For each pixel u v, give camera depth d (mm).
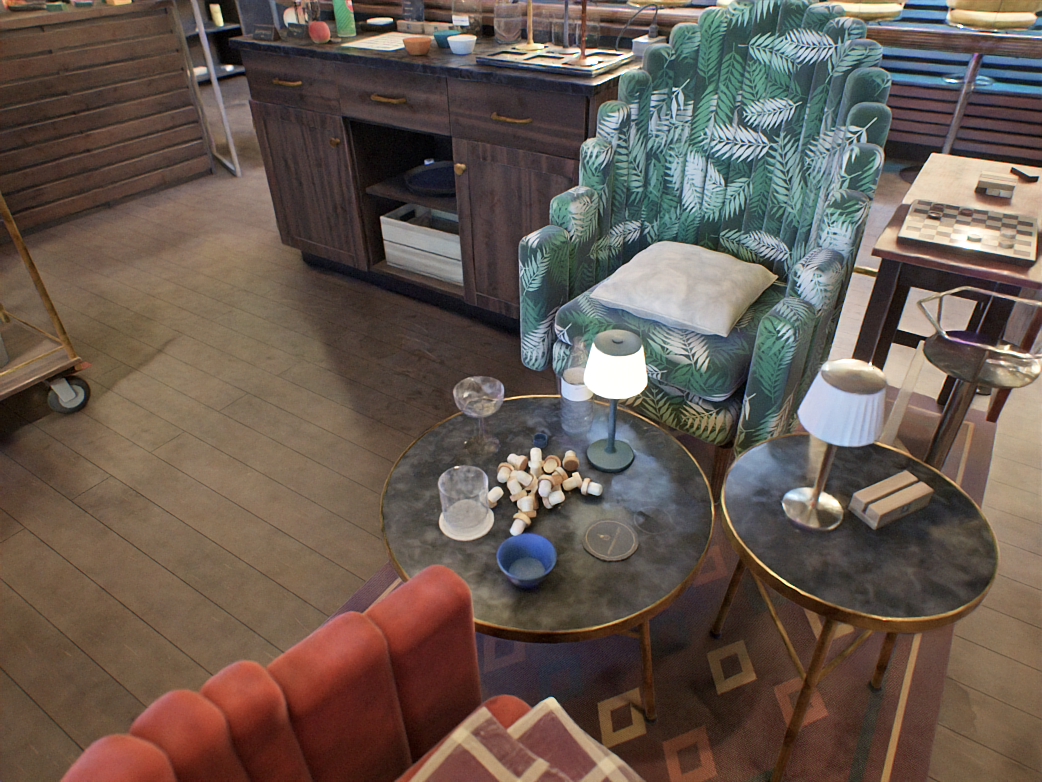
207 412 2219
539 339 1922
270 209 3633
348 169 2572
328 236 2841
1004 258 1348
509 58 2103
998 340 1302
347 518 1832
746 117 1818
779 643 1504
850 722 1361
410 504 1259
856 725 1356
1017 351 1271
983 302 1387
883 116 1482
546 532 1199
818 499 1078
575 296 1969
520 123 2026
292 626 1566
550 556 1118
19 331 2277
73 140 3426
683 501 1253
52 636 1557
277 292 2877
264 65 2546
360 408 2221
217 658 1504
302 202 2826
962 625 1537
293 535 1787
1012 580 1633
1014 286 1334
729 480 1165
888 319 2130
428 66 2129
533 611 1068
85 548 1765
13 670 1490
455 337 2563
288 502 1884
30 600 1637
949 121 3836
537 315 1879
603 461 1323
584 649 1501
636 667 1464
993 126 3739
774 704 1393
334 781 852
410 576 1127
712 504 1243
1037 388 2243
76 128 3420
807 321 1457
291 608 1605
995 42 1792
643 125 1860
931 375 2312
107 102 3500
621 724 1365
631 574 1122
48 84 3266
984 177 1652
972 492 1863
